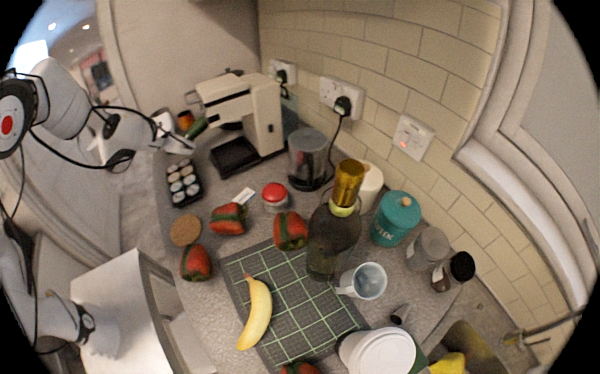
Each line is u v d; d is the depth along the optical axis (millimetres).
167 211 502
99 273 351
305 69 623
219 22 609
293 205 521
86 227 850
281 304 350
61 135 159
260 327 288
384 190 551
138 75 548
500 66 199
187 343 689
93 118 285
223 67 776
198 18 543
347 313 333
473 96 239
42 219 401
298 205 521
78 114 177
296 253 429
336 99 498
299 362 238
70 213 698
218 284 376
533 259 177
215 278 385
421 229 457
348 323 318
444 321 281
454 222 387
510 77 190
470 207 333
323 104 643
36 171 386
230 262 410
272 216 499
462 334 277
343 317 328
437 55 259
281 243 388
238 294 361
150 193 1706
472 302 288
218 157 615
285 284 380
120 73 478
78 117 180
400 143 422
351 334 256
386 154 513
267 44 729
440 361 253
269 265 409
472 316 263
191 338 714
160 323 333
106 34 322
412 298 340
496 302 268
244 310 338
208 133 761
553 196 162
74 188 822
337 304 348
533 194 217
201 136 749
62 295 373
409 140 395
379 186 425
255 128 539
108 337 205
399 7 253
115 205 1474
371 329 306
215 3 531
